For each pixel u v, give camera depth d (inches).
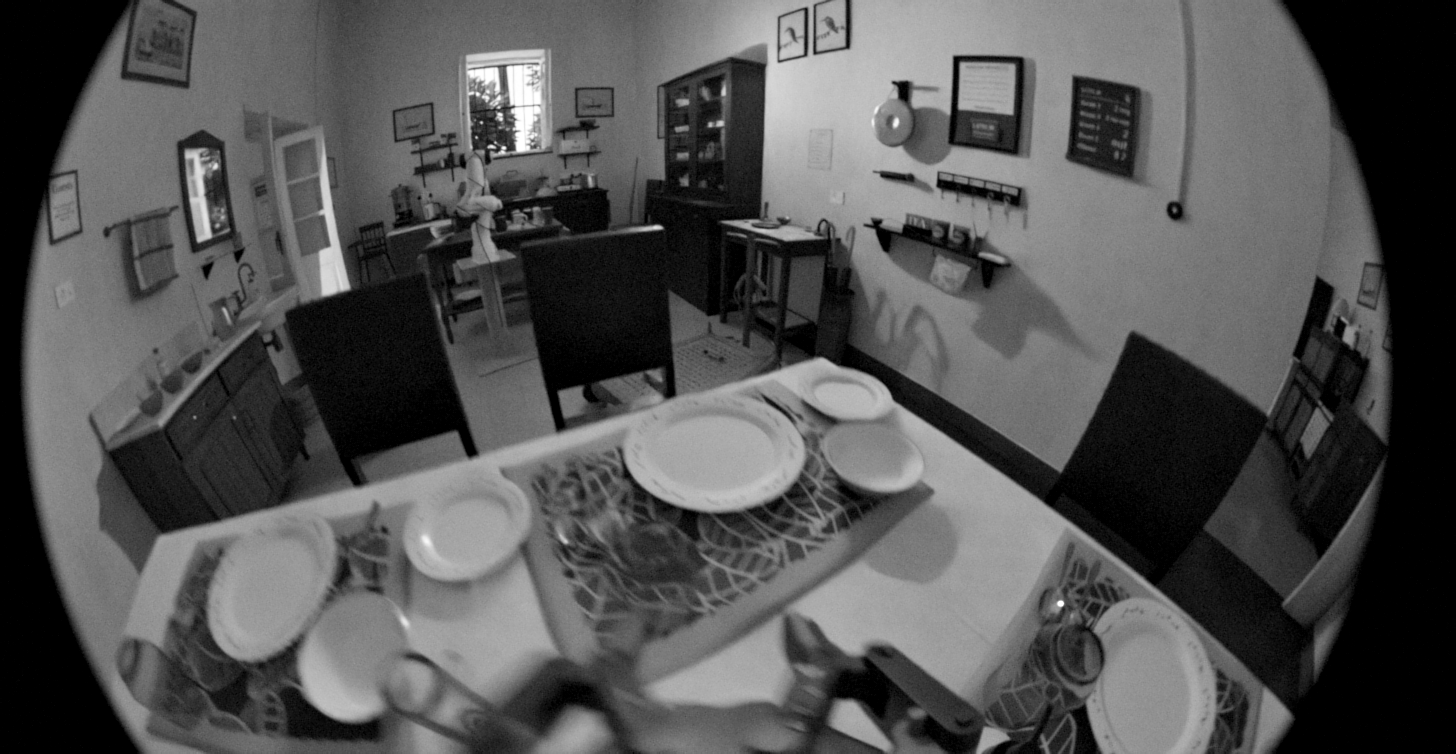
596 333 41.95
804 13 72.04
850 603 14.39
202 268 35.56
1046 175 44.16
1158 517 17.71
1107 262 39.30
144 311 19.37
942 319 70.95
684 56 123.85
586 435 24.33
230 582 9.15
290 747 4.69
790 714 2.93
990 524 17.21
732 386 29.71
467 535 16.55
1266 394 16.87
